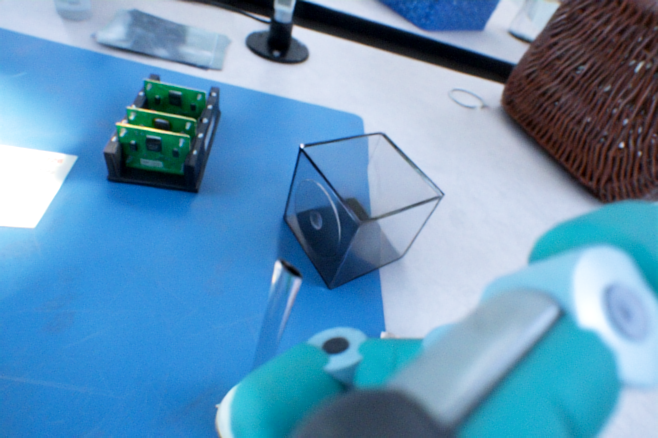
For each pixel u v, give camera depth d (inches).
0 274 8.37
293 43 20.74
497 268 13.25
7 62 13.26
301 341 9.28
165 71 15.68
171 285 9.31
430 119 19.69
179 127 11.37
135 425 7.18
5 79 12.65
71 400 7.17
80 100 12.99
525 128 20.89
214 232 10.78
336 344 3.53
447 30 31.85
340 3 28.92
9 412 6.82
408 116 19.22
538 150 20.86
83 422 7.00
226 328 8.97
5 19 15.09
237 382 8.21
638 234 2.27
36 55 13.98
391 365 3.19
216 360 8.40
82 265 9.02
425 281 11.88
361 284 11.00
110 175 10.77
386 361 3.21
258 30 20.63
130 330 8.32
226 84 16.32
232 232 10.96
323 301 10.24
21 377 7.21
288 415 2.88
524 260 13.97
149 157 11.09
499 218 15.36
